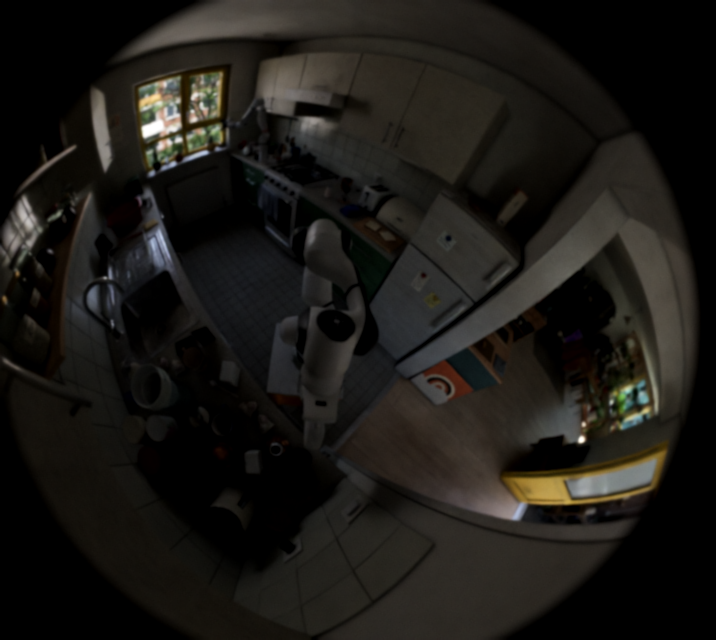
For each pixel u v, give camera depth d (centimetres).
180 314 92.1
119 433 35.1
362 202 146.8
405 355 178.6
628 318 111.2
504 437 182.2
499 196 96.9
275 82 97.0
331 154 163.2
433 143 83.1
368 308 47.6
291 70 80.9
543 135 45.0
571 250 45.1
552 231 58.1
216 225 223.3
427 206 141.2
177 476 45.9
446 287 111.7
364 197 142.6
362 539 27.0
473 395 199.8
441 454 160.0
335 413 35.8
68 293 29.8
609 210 21.4
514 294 77.6
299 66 75.5
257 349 167.7
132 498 20.6
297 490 57.3
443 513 22.3
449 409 184.9
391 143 99.2
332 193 153.5
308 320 39.2
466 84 42.4
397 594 10.1
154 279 80.5
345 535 31.3
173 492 40.8
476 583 6.0
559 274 54.6
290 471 58.9
